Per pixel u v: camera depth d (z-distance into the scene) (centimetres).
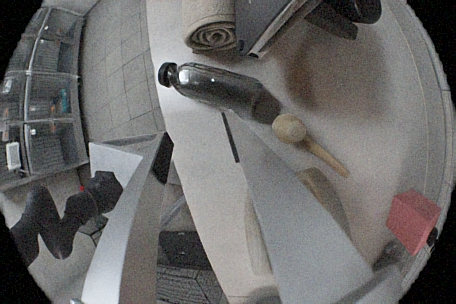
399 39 14.2
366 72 18.7
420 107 15.4
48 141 134.6
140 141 91.7
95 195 43.8
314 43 20.3
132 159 51.8
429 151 15.0
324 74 20.8
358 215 22.3
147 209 5.1
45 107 129.7
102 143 61.3
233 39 21.2
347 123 21.1
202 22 15.5
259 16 9.9
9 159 42.5
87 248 153.7
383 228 20.9
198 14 15.3
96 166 58.5
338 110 21.2
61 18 95.1
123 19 124.4
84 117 157.1
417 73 14.1
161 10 25.0
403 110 17.3
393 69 16.6
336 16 11.2
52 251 21.2
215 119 26.0
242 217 27.6
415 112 16.2
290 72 22.1
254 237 11.1
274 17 8.1
